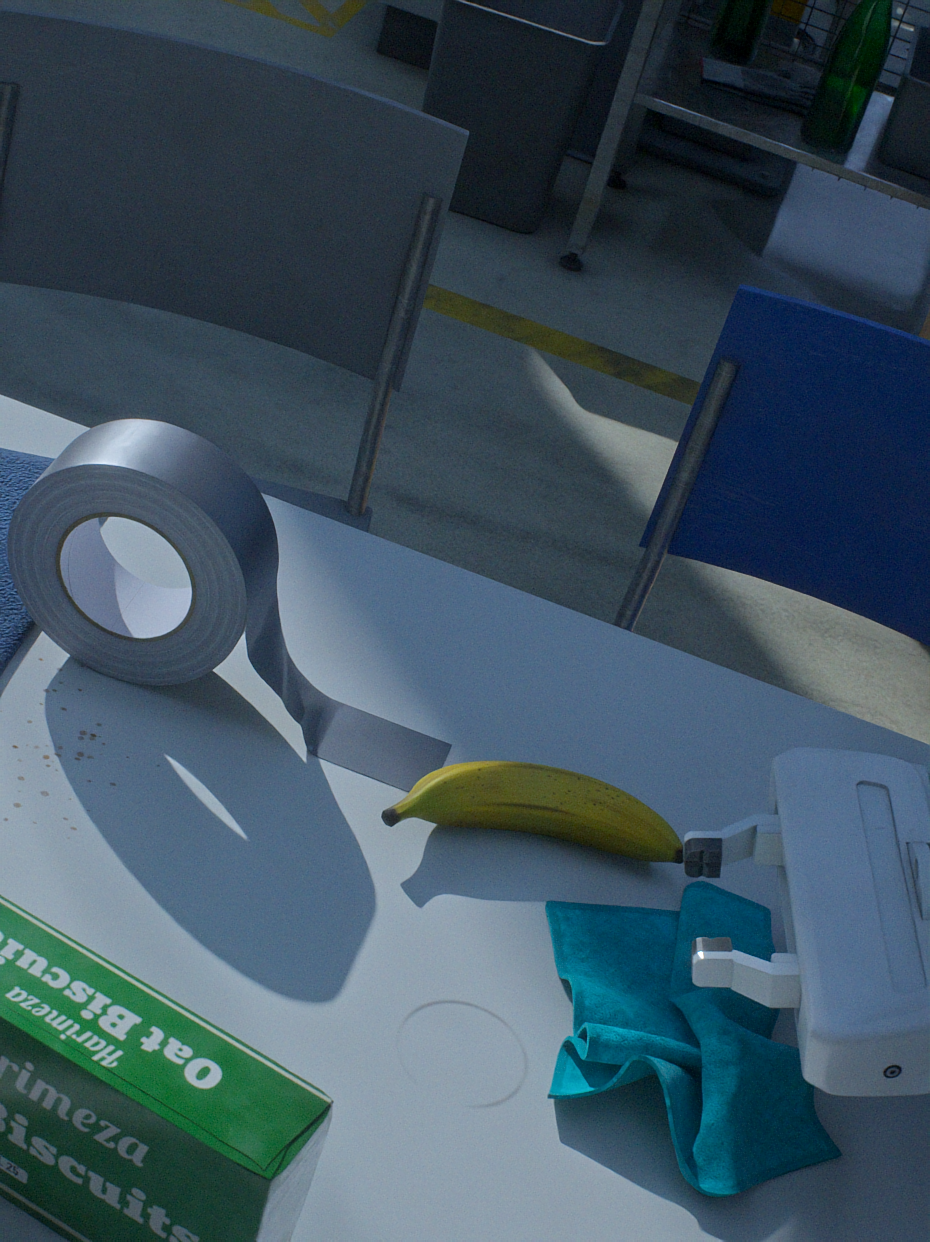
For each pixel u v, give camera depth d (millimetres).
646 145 3797
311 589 1250
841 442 1653
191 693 1147
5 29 1667
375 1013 996
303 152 1737
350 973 1012
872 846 966
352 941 1030
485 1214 918
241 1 3893
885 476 1658
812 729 1268
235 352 2878
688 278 3431
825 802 988
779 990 911
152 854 1042
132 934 996
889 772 1005
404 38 3829
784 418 1649
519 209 3374
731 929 1083
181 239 1785
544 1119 970
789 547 1704
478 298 3186
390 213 1744
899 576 1692
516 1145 954
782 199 3798
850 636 2709
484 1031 1005
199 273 1801
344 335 1806
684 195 3697
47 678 1126
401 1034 990
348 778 1125
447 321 3103
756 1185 971
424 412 2880
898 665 2684
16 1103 820
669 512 1688
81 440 1102
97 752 1090
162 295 1812
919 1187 995
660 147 3793
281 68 1705
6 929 834
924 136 3144
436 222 1734
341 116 1717
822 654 2659
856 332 1608
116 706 1123
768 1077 993
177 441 1088
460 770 1098
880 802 992
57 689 1121
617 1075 966
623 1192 948
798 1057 1006
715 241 3575
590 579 2659
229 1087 800
